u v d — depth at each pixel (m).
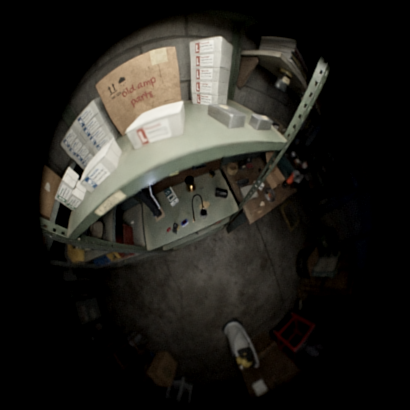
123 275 1.047
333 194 1.025
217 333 0.839
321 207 1.412
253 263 1.309
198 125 0.172
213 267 1.286
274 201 0.760
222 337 0.801
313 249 1.001
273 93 0.315
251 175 0.854
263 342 0.572
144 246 0.603
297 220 1.617
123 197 0.127
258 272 1.249
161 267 1.226
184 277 1.205
